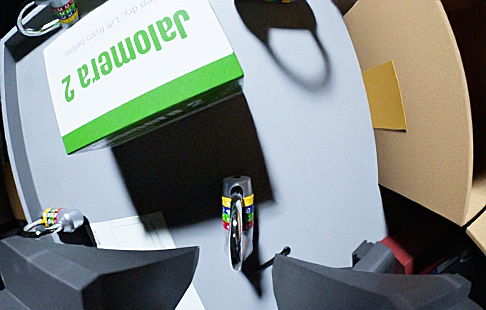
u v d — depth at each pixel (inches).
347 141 6.26
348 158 6.25
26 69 9.57
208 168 7.39
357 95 6.14
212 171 7.36
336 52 6.29
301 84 6.63
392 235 5.42
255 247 7.01
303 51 6.58
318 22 6.40
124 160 8.12
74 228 7.66
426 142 3.27
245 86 7.07
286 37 6.70
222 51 4.50
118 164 8.19
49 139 9.10
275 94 6.85
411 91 3.64
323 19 6.35
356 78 6.13
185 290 2.92
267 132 6.93
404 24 3.20
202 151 7.43
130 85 5.00
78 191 8.72
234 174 7.19
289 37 6.68
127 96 5.02
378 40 4.53
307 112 6.60
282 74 6.78
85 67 5.32
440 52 2.29
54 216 8.01
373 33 4.66
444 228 3.39
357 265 2.03
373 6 4.17
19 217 26.04
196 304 7.51
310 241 6.53
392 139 4.86
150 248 7.91
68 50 5.47
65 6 7.07
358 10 4.99
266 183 6.94
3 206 46.40
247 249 5.82
